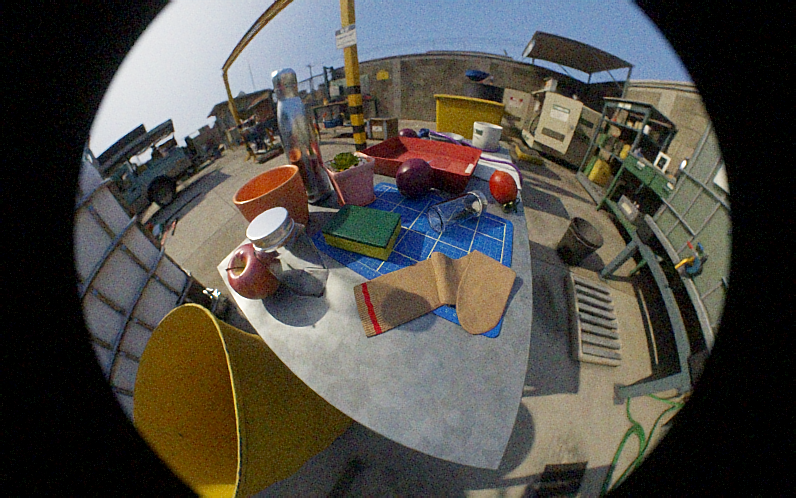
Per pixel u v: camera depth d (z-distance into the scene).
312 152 0.258
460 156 0.462
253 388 0.134
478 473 0.233
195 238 1.133
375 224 0.225
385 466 0.286
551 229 1.149
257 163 2.714
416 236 0.253
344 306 0.179
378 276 0.205
